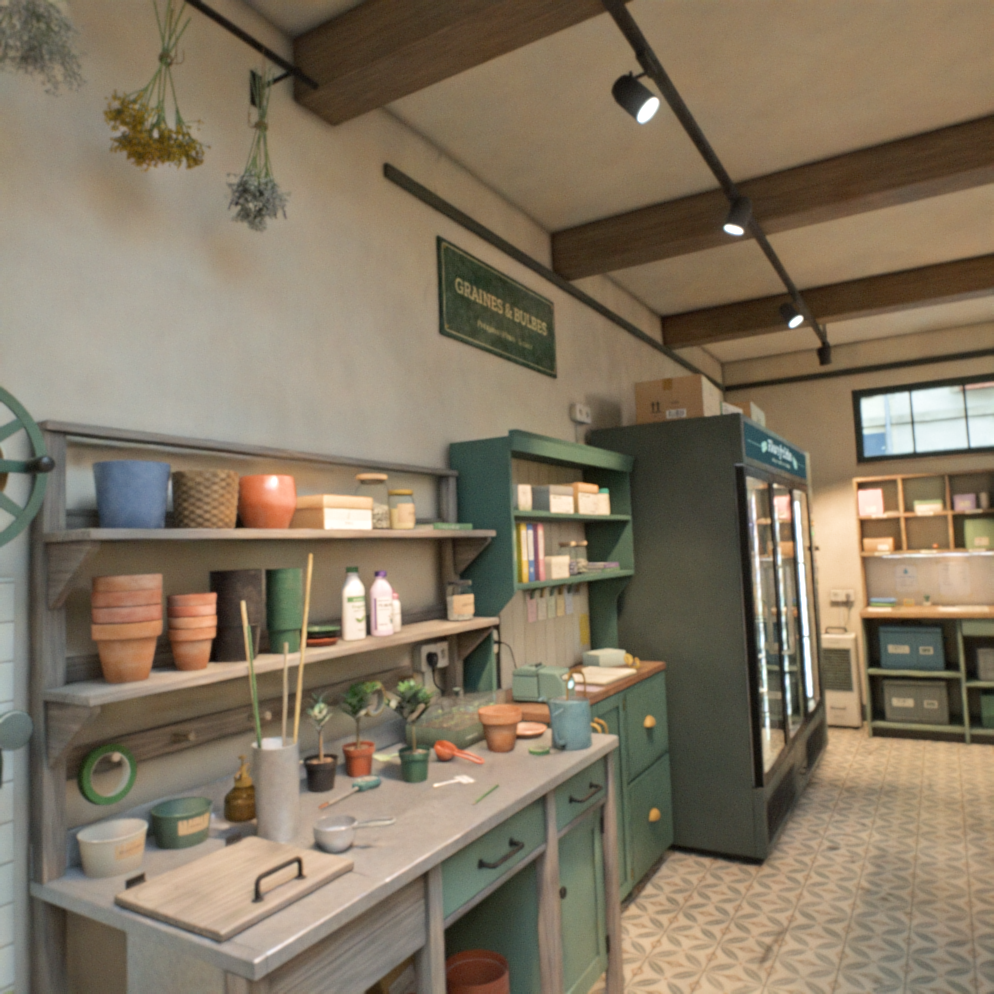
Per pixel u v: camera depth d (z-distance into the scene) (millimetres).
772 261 3577
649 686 3308
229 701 1873
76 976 1497
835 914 2872
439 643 2593
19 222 1514
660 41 2317
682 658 3544
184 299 1846
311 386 2205
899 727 5280
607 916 2290
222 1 2015
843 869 3261
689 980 2480
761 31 2285
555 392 3633
